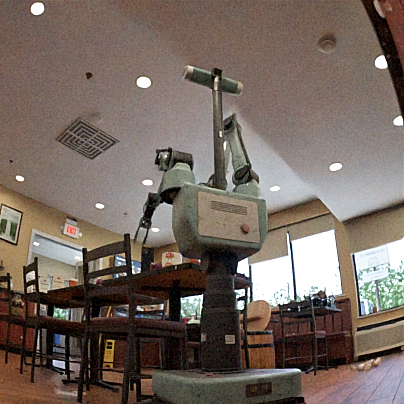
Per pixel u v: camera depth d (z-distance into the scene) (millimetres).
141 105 3231
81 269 9043
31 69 2596
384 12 353
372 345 3659
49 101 3045
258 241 1347
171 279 1732
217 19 1821
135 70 2798
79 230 5731
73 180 4545
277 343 4267
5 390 1037
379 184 3729
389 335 3552
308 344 4010
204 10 1757
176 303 1859
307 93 2408
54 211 5375
